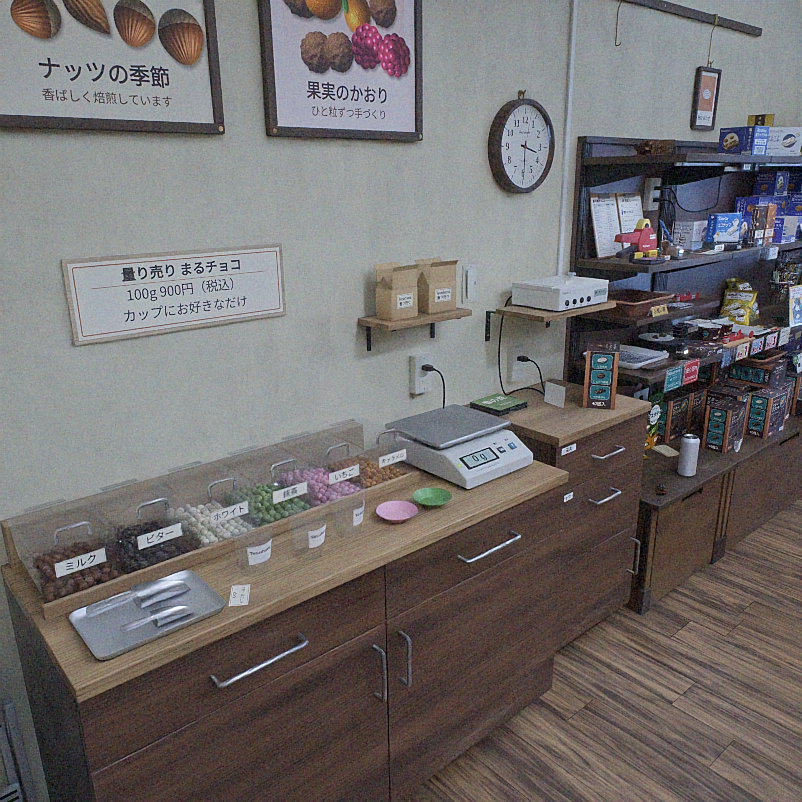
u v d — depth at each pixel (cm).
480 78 205.7
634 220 265.6
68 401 149.9
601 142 243.3
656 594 267.4
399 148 192.2
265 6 156.2
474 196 214.8
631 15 244.7
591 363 223.3
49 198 138.8
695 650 242.4
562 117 233.1
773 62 318.9
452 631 174.3
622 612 264.1
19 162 134.1
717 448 293.5
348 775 160.8
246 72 159.2
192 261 160.2
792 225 305.7
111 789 120.8
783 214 326.5
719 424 290.7
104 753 118.4
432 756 180.7
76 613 129.1
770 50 314.6
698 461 284.4
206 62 151.5
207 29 149.3
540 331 251.3
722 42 287.1
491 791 187.7
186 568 145.8
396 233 198.1
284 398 185.9
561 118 232.9
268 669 137.9
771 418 305.7
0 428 142.4
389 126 186.6
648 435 296.2
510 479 186.8
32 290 140.6
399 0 179.8
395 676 163.8
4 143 131.8
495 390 242.3
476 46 201.9
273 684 139.6
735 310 322.0
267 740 142.0
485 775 192.8
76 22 133.8
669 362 258.1
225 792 137.8
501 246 227.8
